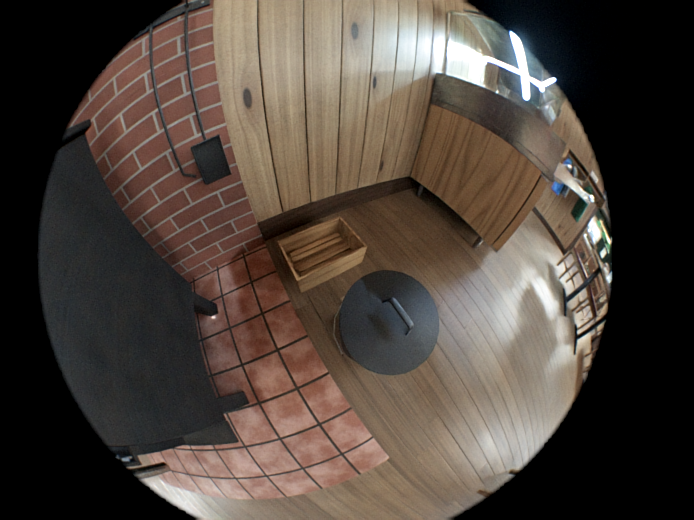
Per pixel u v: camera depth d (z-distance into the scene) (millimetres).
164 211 380
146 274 241
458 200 729
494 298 582
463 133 496
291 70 293
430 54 280
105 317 83
